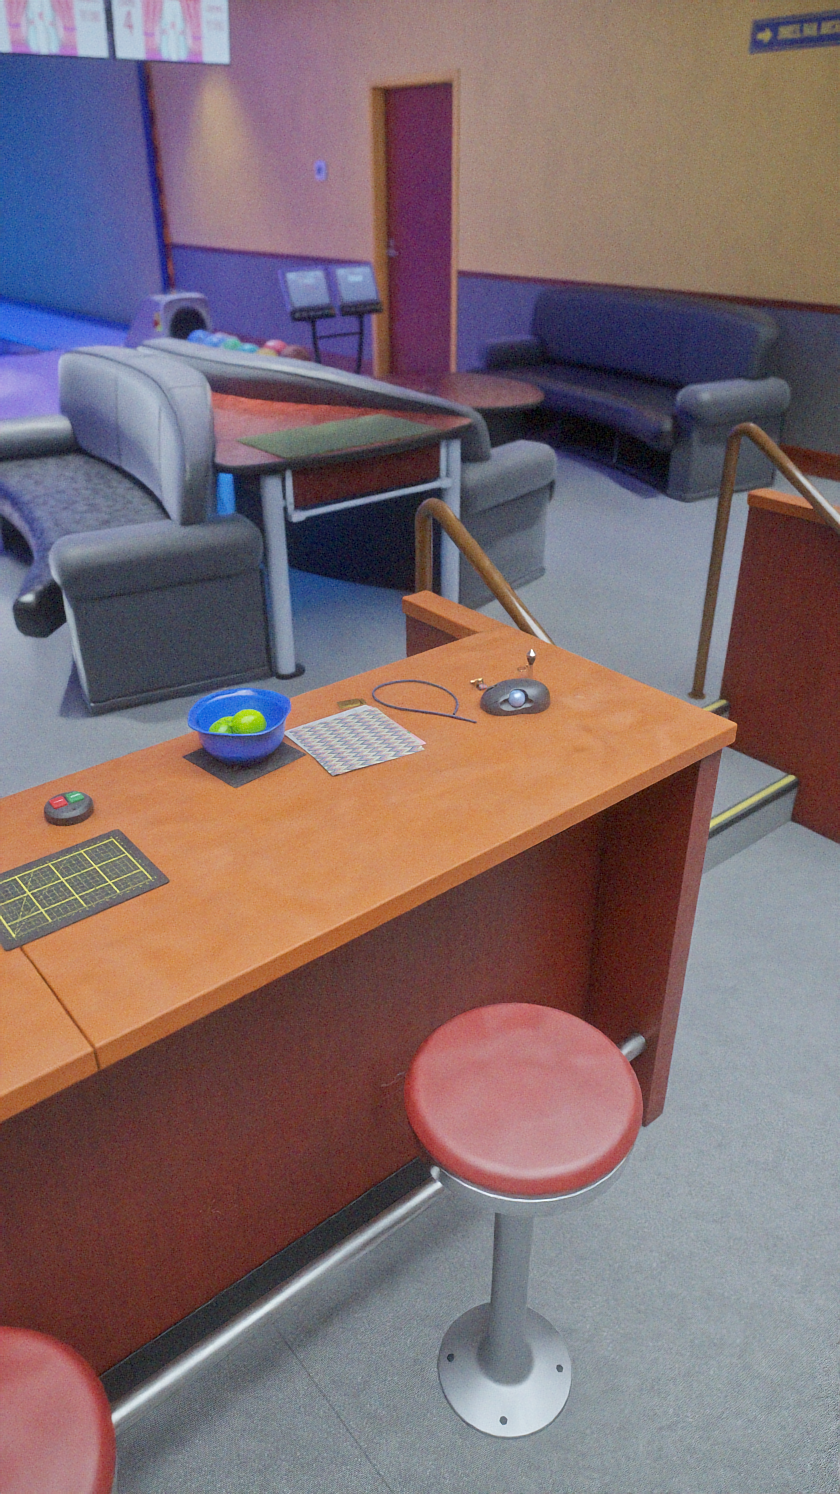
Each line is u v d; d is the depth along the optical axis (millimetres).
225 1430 1810
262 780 1713
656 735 1835
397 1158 2132
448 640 2356
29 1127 1474
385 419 3854
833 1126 2368
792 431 6059
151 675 3492
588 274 6839
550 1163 1394
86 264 12650
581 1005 2382
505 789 1681
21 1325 1619
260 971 1323
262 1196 1888
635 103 6171
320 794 1673
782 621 3242
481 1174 1393
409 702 1957
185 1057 1621
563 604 4313
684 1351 1923
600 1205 2194
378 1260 2089
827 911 3047
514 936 2089
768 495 3151
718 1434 1797
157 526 3346
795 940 2935
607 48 6199
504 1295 1740
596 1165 1401
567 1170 1388
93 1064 1204
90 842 1555
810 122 5417
